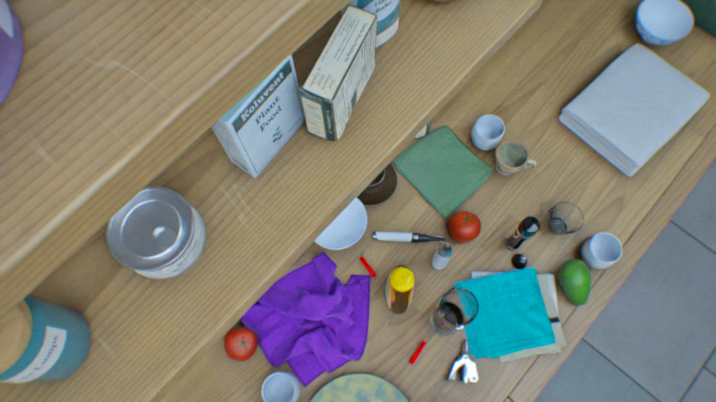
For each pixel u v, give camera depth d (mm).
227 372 983
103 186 235
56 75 252
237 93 269
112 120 243
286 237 535
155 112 243
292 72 491
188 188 557
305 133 575
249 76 268
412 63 601
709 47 1190
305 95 496
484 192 1088
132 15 263
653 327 1864
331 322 990
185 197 554
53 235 231
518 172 1101
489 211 1074
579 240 1047
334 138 561
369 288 1027
